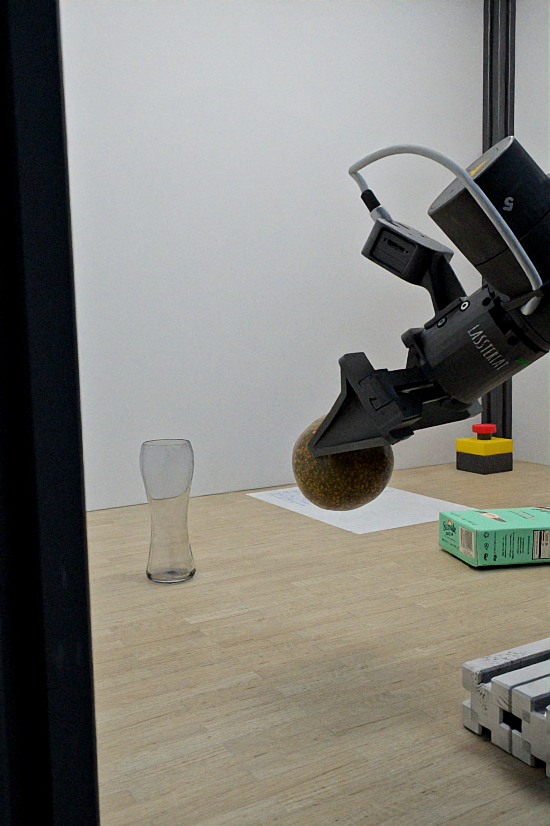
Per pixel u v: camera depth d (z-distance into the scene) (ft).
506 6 4.531
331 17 4.081
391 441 1.506
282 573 2.612
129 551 2.930
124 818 1.306
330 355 4.233
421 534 3.072
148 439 3.751
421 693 1.725
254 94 3.895
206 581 2.547
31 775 0.744
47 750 0.721
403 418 1.474
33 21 0.667
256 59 3.887
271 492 3.959
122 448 3.690
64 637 0.719
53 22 0.675
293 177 4.039
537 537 2.608
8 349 0.704
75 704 0.729
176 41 3.677
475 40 4.570
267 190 3.970
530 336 1.498
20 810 0.741
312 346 4.172
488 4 4.541
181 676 1.840
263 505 3.665
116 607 2.323
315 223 4.125
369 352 4.360
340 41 4.119
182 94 3.710
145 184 3.652
